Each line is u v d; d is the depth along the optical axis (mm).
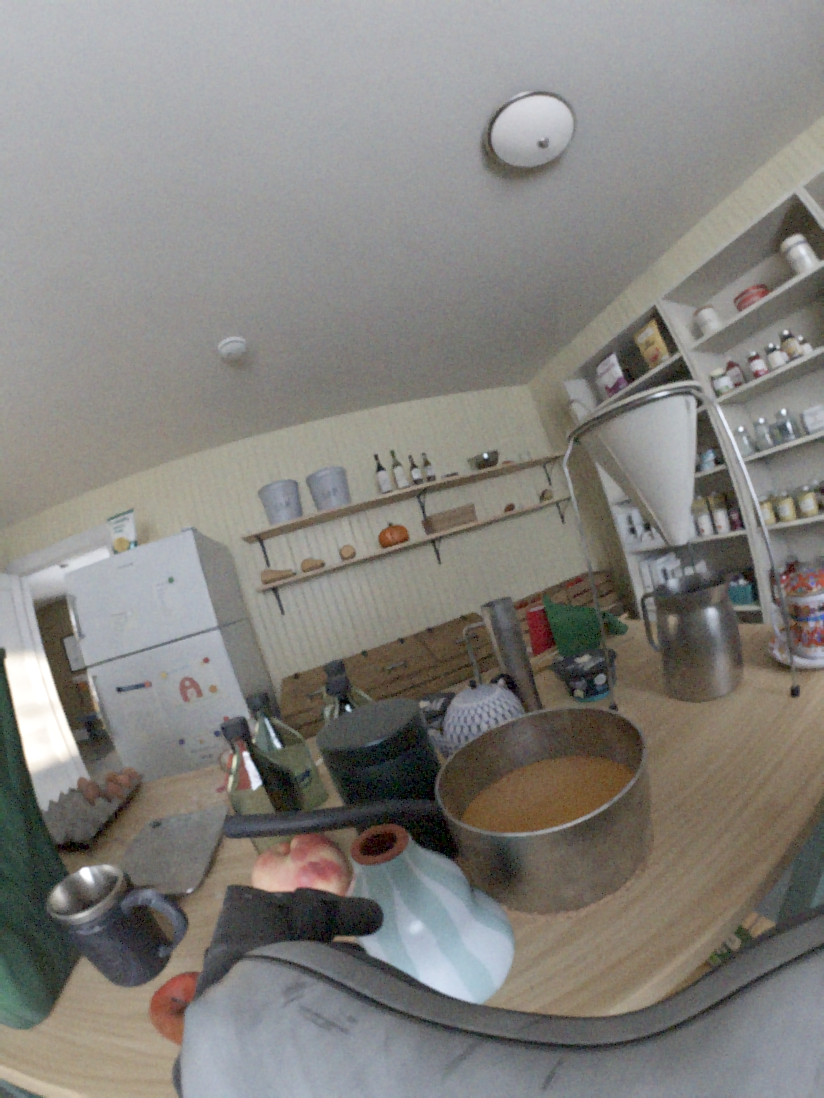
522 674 560
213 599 1623
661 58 337
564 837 192
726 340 1247
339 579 2556
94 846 383
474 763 352
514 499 2945
